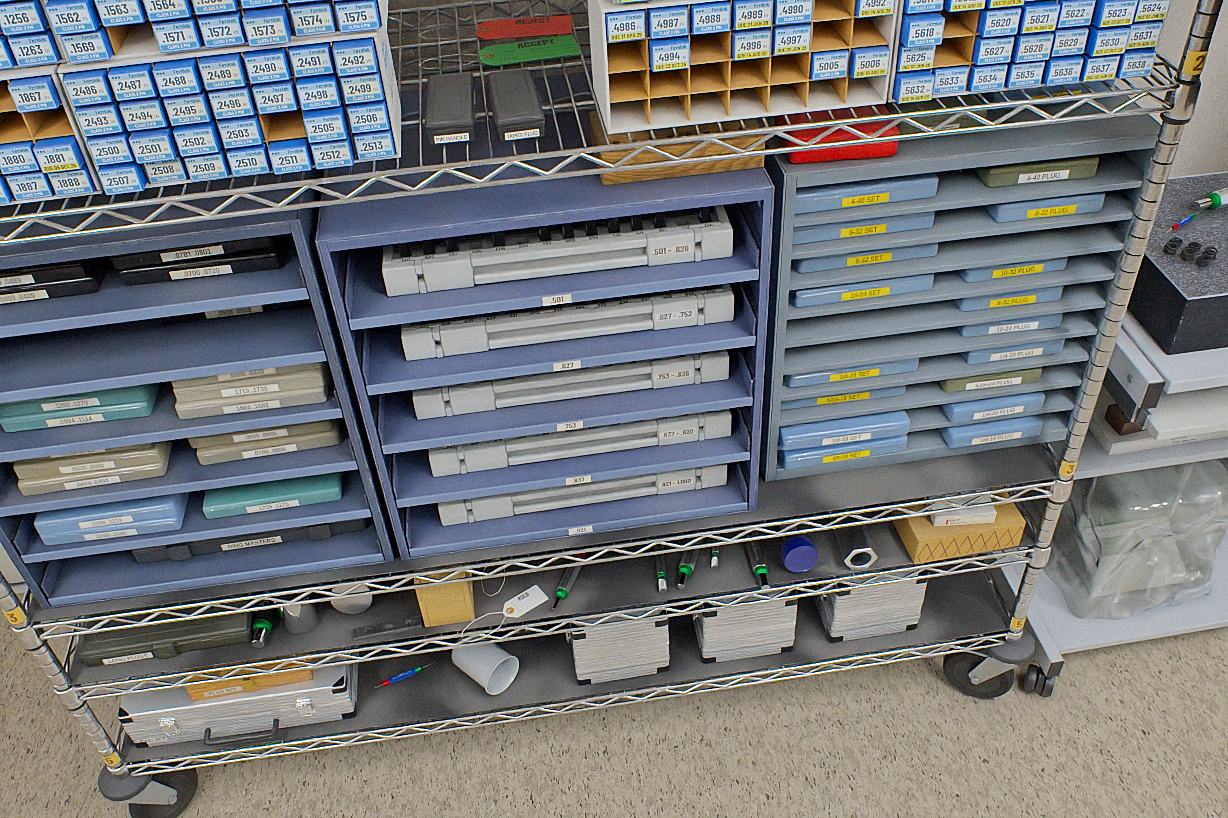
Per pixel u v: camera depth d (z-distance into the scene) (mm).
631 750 1931
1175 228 1577
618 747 1936
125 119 1045
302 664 1607
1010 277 1451
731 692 2012
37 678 2106
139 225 1104
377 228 1189
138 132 1060
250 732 1749
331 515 1451
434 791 1888
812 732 1940
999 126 1174
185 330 1325
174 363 1276
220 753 1726
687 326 1382
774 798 1847
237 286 1229
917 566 1670
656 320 1366
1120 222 1439
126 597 1497
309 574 1517
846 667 1821
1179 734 1896
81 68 1016
